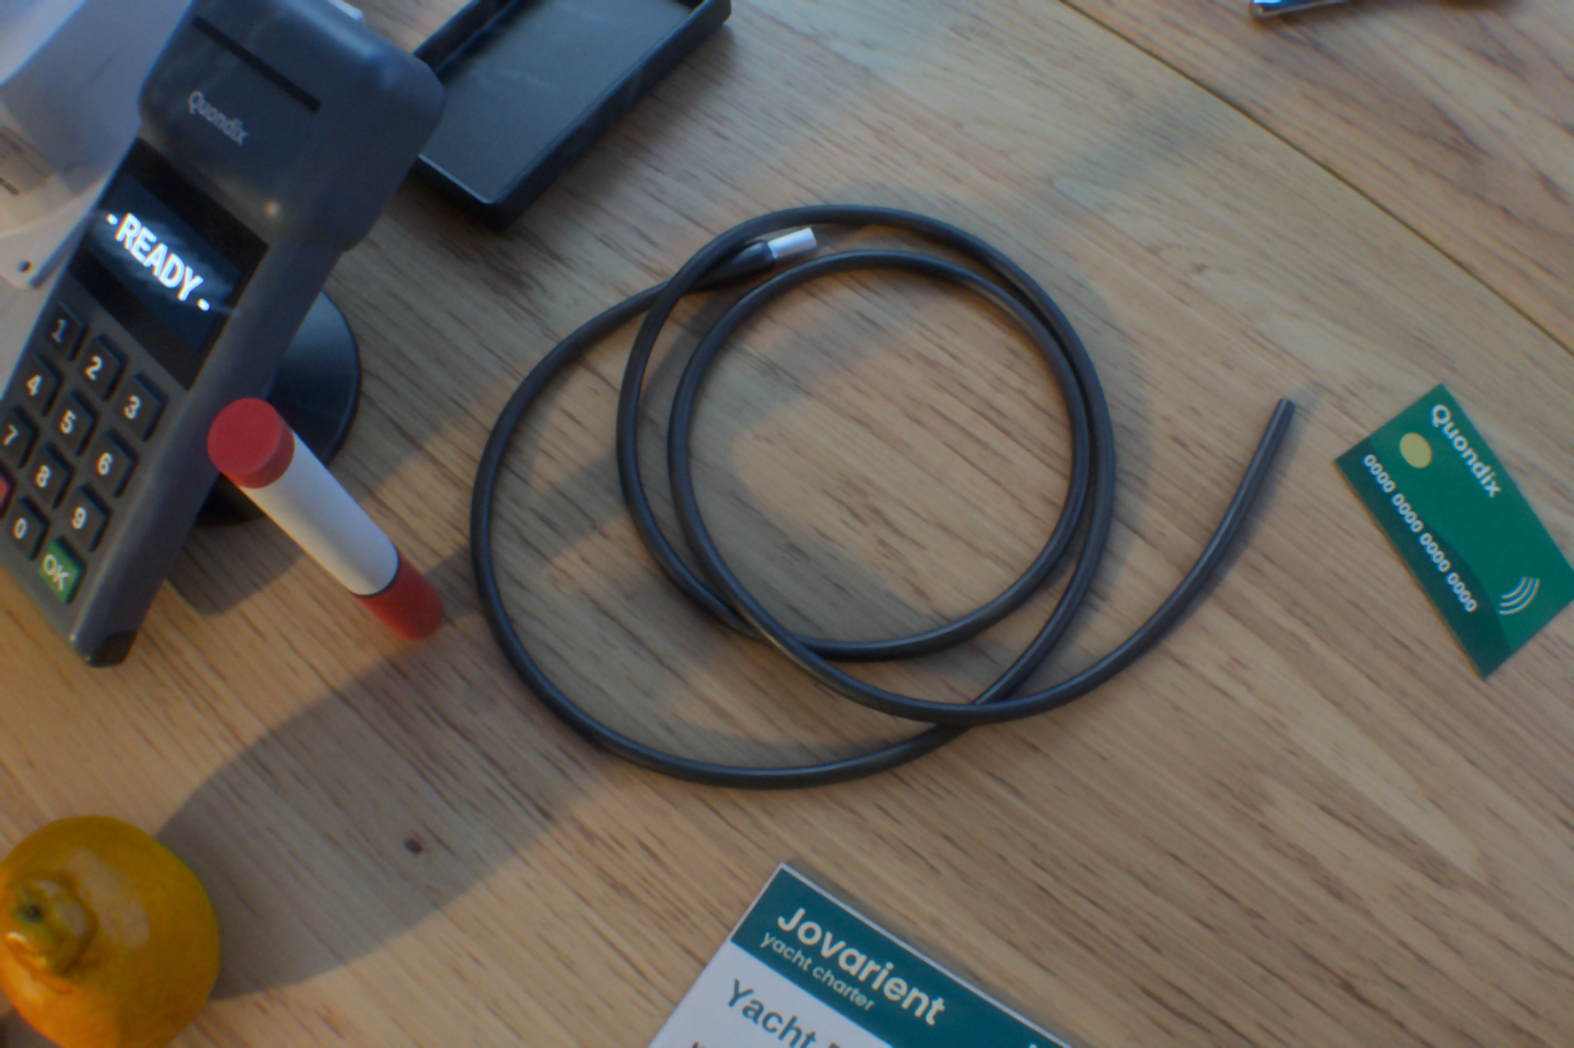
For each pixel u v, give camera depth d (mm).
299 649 383
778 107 447
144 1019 300
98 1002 289
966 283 416
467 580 390
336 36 319
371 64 317
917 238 428
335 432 401
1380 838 358
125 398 339
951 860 360
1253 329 416
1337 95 450
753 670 380
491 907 357
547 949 353
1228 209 432
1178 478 398
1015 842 362
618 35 450
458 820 365
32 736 373
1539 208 434
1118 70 452
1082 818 363
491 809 367
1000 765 369
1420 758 366
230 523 395
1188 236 428
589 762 371
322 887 358
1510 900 349
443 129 438
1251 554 389
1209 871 357
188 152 332
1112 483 392
